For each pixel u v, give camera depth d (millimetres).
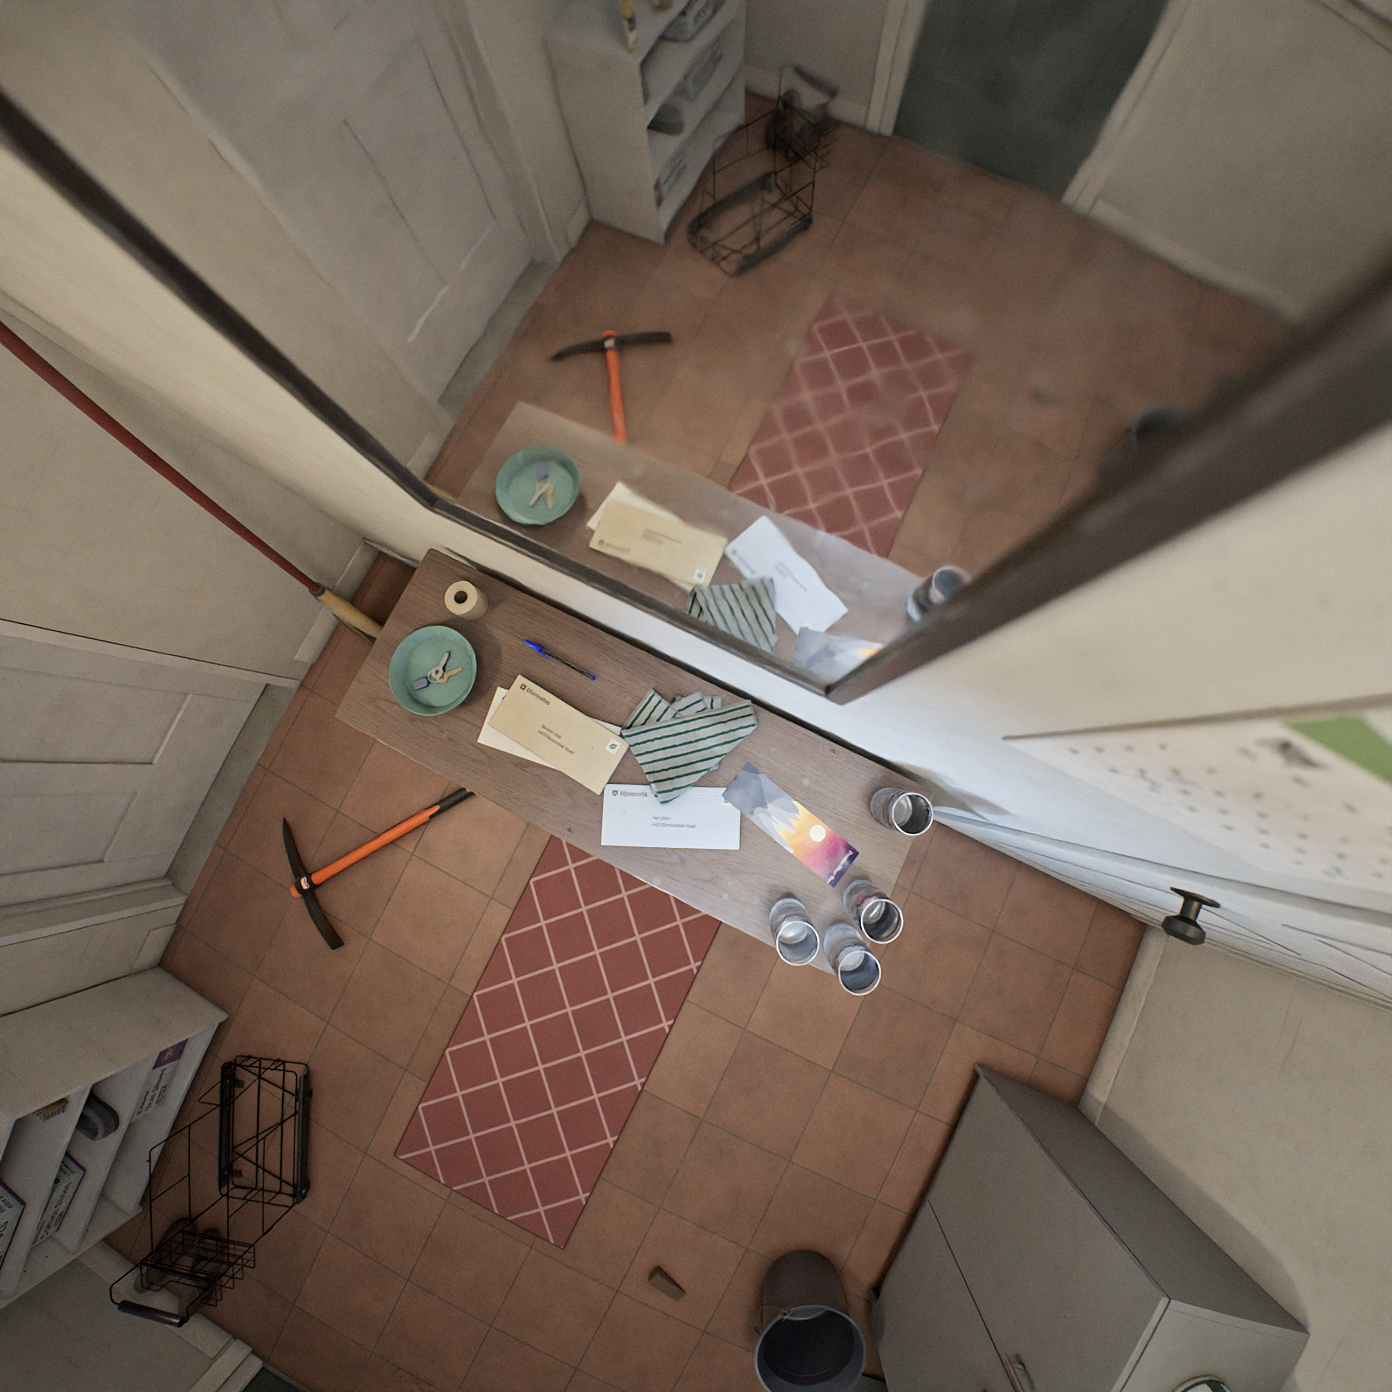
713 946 1609
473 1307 1432
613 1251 1465
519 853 1651
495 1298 1438
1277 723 208
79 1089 1113
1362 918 395
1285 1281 821
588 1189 1490
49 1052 1138
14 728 1087
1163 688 239
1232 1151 1065
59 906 1289
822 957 857
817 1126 1525
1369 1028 928
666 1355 1413
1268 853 377
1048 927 1616
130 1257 1427
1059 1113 1418
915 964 1600
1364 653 152
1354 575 129
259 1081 1530
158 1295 1383
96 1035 1255
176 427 1081
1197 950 1415
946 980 1592
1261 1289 838
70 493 948
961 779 750
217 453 1188
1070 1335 845
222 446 1142
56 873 1280
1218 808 340
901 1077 1547
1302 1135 948
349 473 710
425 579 957
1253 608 162
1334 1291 734
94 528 1013
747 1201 1490
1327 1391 643
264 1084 1533
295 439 656
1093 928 1614
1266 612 160
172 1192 1470
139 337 511
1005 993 1585
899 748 747
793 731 915
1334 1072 952
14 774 1108
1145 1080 1371
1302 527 125
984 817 1055
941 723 501
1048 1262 978
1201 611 176
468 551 891
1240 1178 1018
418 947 1605
